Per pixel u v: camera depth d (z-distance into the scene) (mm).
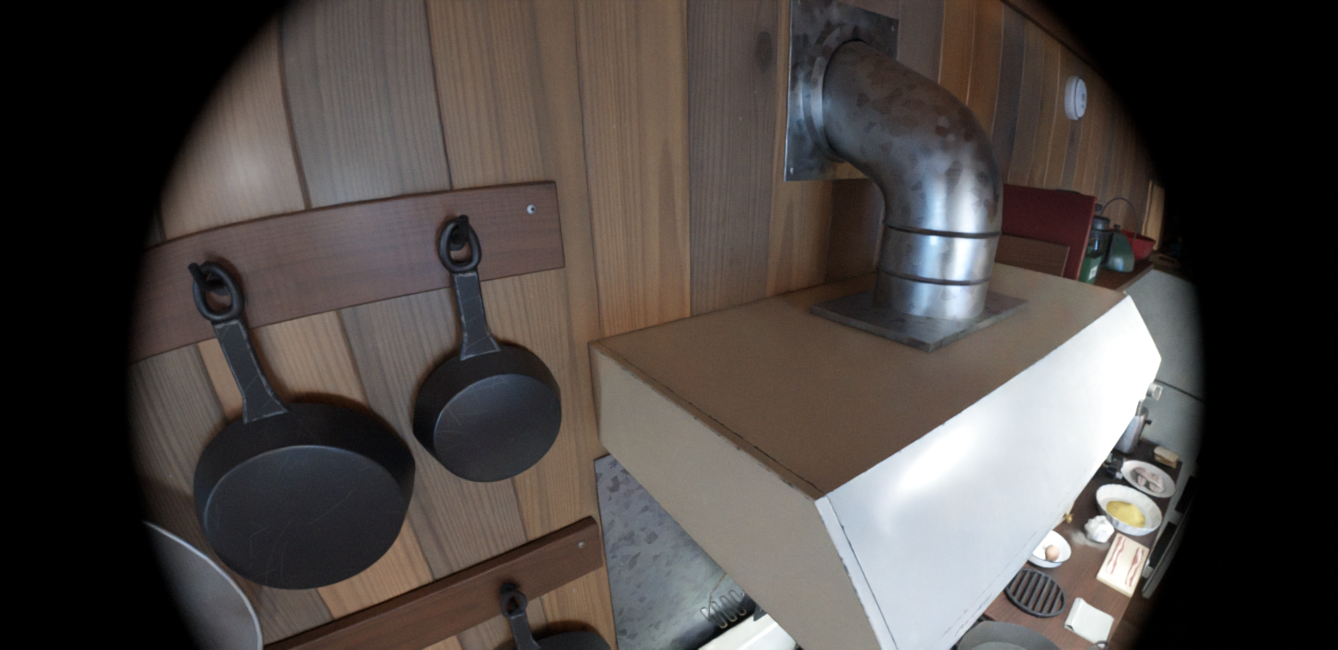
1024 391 460
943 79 781
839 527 309
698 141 565
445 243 408
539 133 463
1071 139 1215
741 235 656
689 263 625
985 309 622
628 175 533
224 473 348
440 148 419
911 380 462
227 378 384
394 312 450
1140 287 1717
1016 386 456
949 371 477
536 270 491
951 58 774
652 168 546
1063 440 461
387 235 402
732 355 531
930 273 573
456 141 424
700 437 412
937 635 309
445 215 423
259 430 371
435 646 622
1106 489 1508
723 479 399
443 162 425
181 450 375
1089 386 531
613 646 842
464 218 374
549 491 634
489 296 496
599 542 690
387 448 448
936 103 527
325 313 415
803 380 469
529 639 652
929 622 310
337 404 449
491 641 676
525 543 644
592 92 475
